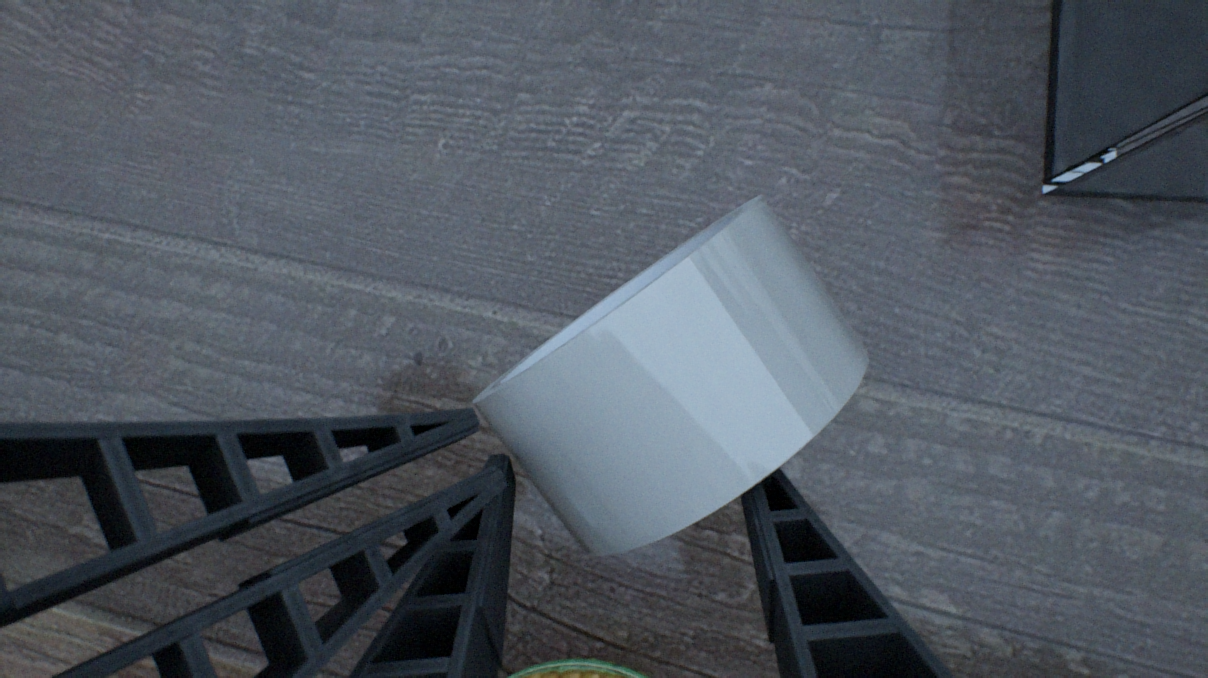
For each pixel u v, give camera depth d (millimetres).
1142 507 382
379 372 430
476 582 153
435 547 139
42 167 458
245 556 437
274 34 443
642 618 409
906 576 394
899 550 395
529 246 422
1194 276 382
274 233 440
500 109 426
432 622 151
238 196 443
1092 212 388
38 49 461
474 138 427
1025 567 388
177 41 450
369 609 126
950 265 396
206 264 444
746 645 403
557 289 419
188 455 128
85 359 452
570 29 422
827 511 400
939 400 395
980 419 392
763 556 152
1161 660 379
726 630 404
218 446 120
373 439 149
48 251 456
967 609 390
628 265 415
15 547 454
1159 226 384
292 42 441
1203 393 380
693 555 407
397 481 427
